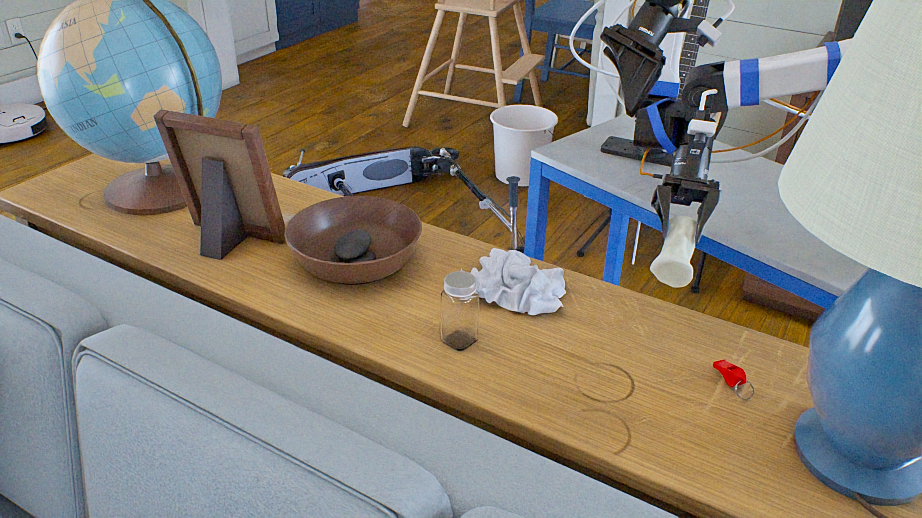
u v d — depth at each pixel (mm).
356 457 867
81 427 1054
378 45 4830
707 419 1000
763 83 1134
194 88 1300
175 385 957
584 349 1116
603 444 960
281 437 886
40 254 1289
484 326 1158
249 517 893
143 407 967
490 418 1017
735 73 1135
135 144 1310
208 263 1289
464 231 2931
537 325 1162
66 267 1258
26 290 1126
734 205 1430
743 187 1492
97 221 1399
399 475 849
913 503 891
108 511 1061
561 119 3872
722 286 2649
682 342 1133
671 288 2634
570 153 1609
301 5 4753
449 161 3188
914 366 782
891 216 660
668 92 1487
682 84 2503
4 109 3648
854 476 894
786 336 2422
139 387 981
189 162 1302
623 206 1485
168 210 1429
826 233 712
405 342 1123
